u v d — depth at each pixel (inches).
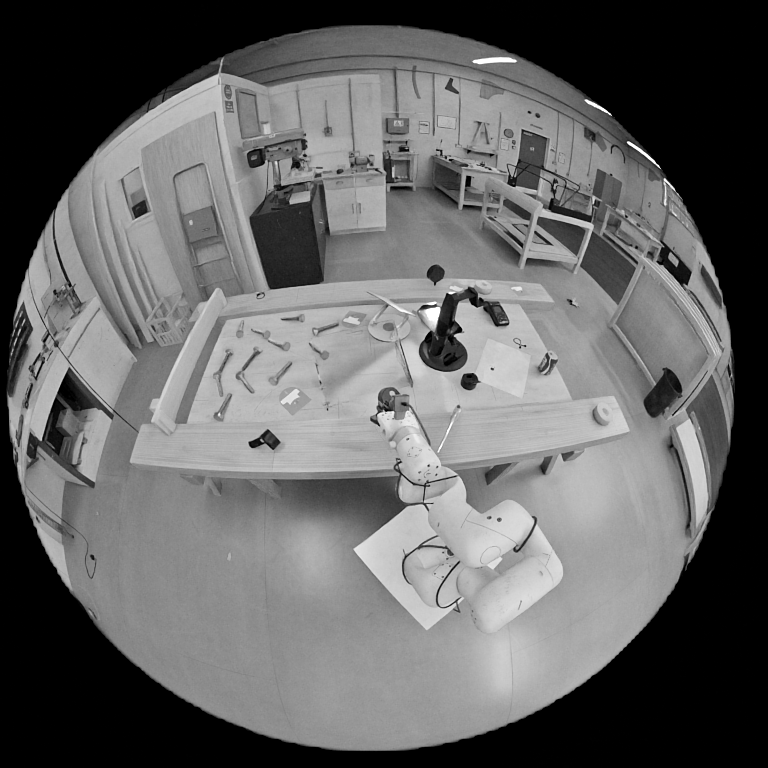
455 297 37.23
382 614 41.93
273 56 80.27
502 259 119.41
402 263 114.95
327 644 37.88
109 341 70.28
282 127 94.36
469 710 23.71
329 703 28.03
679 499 42.35
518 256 122.76
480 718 20.38
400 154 170.07
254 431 38.18
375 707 27.45
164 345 90.45
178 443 36.94
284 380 45.21
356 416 40.62
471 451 35.20
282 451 36.24
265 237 85.53
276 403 42.47
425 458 22.97
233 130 53.96
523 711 16.73
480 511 53.62
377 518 54.26
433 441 36.42
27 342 34.97
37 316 40.05
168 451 36.05
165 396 37.51
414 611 28.39
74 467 51.03
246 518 54.09
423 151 181.74
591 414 37.11
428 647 36.80
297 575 46.94
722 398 58.56
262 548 50.16
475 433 36.77
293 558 49.13
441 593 17.96
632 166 129.41
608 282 114.48
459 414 36.70
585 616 33.41
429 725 21.83
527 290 58.05
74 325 50.44
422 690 30.02
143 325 87.60
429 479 23.66
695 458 43.81
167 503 54.84
